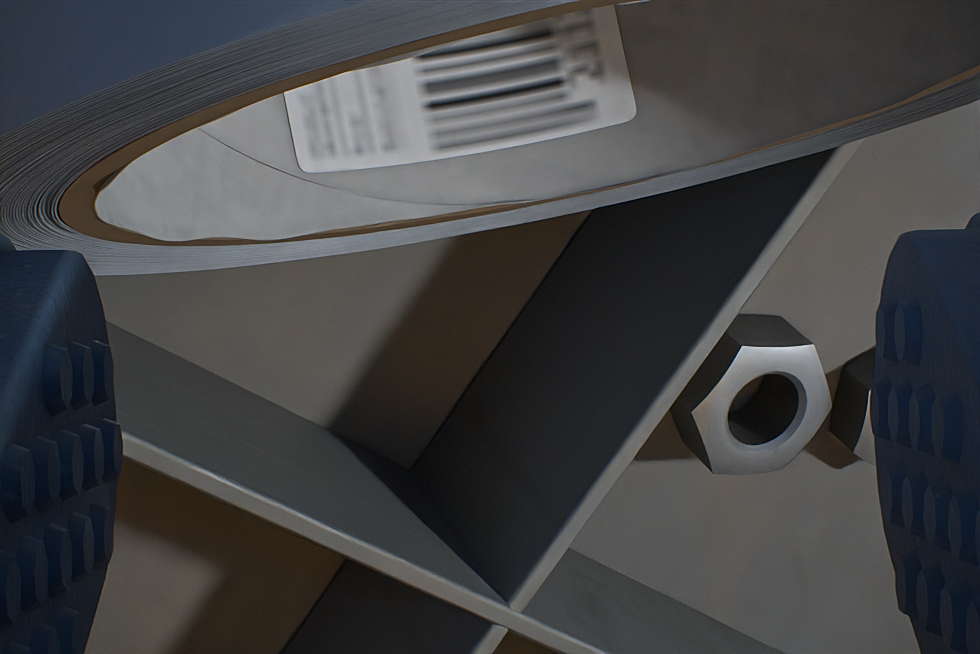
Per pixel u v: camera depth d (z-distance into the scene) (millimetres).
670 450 286
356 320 257
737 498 294
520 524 247
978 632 77
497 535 250
